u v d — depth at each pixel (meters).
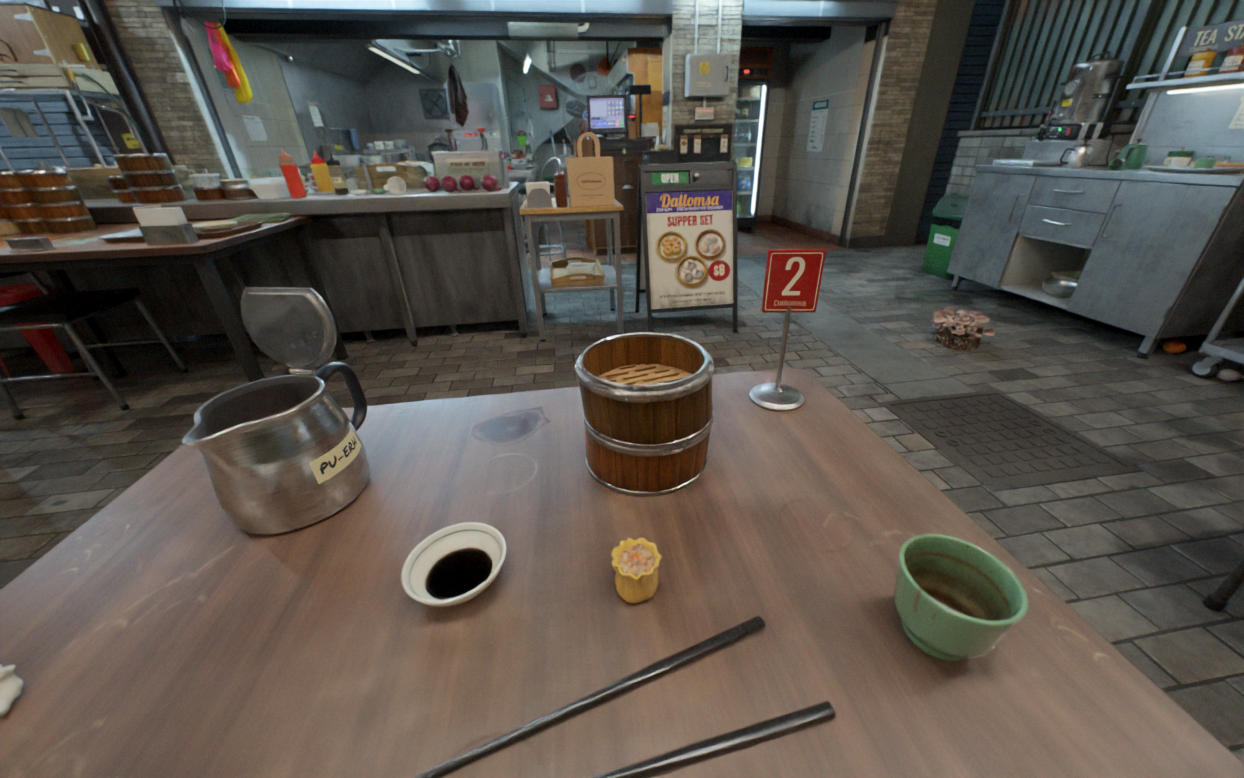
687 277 2.680
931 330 2.777
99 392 2.271
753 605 0.328
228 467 0.361
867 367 2.340
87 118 3.104
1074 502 1.453
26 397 2.237
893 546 0.373
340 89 6.273
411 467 0.478
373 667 0.294
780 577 0.348
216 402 0.397
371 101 7.129
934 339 2.643
